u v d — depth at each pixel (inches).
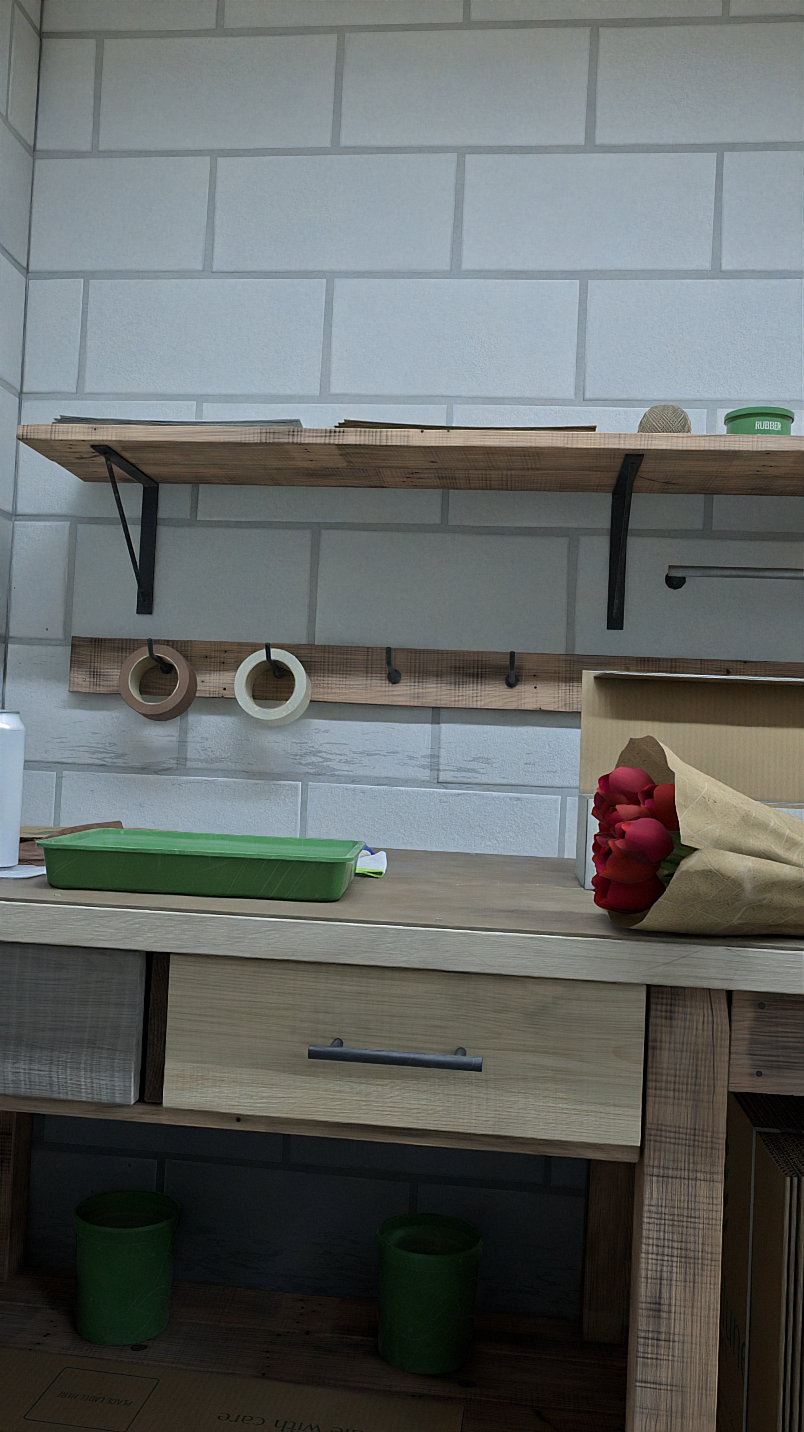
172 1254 65.66
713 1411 39.97
